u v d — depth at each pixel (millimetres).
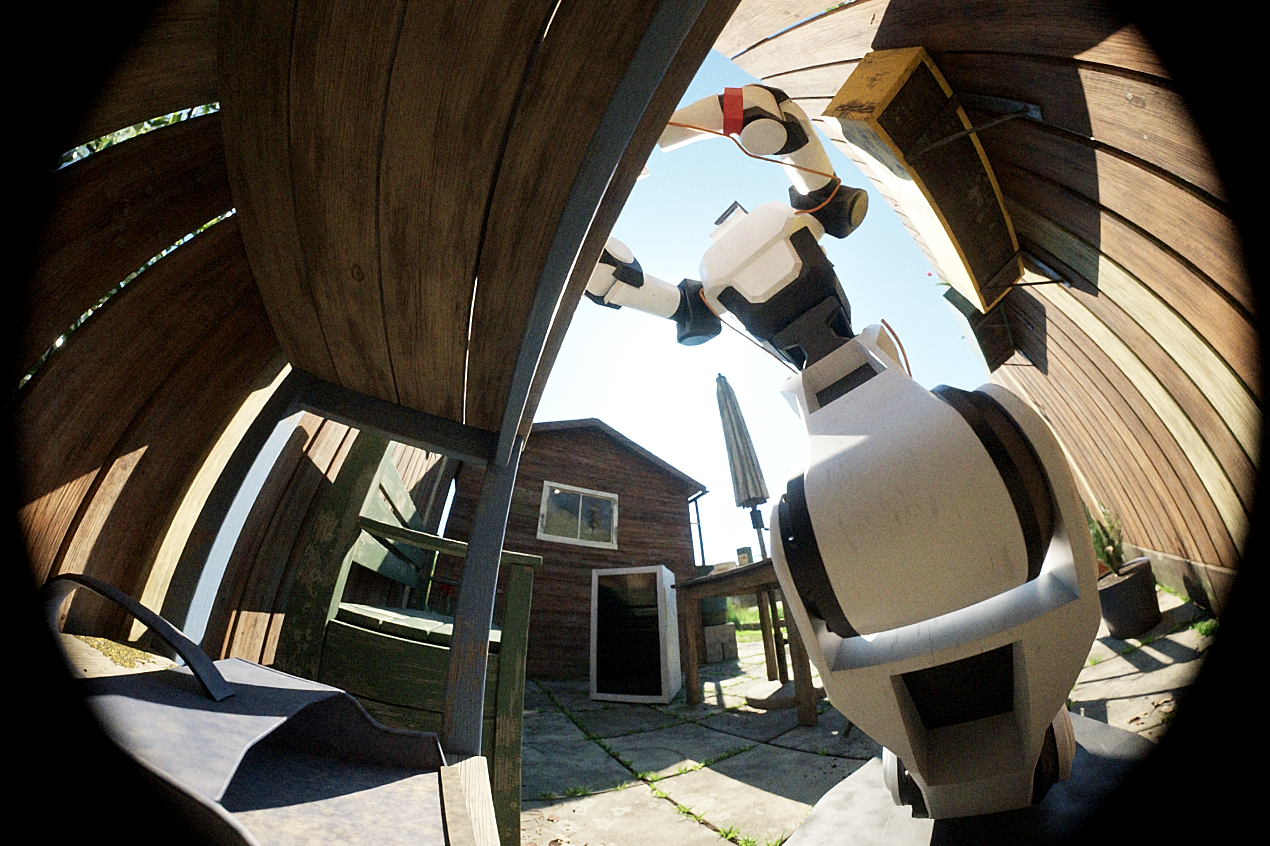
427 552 1319
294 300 244
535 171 194
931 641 108
